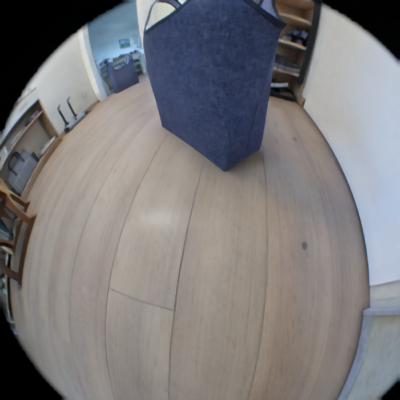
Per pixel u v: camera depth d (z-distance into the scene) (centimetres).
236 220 31.0
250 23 5.8
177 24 6.6
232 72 14.3
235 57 11.8
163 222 30.7
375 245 23.2
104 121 62.5
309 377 14.8
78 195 35.0
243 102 20.2
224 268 26.8
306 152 42.2
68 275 23.4
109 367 14.3
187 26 7.2
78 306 20.3
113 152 43.3
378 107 13.7
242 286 25.4
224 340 20.9
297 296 24.1
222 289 25.1
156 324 21.7
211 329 21.8
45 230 28.6
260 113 26.0
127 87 115.3
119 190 34.8
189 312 23.2
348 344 16.9
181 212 31.8
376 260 21.9
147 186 35.1
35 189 41.8
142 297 23.8
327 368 14.9
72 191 36.1
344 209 32.7
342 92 26.7
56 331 13.4
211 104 21.6
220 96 19.0
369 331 14.2
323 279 25.2
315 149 43.6
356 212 32.4
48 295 18.5
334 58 19.1
